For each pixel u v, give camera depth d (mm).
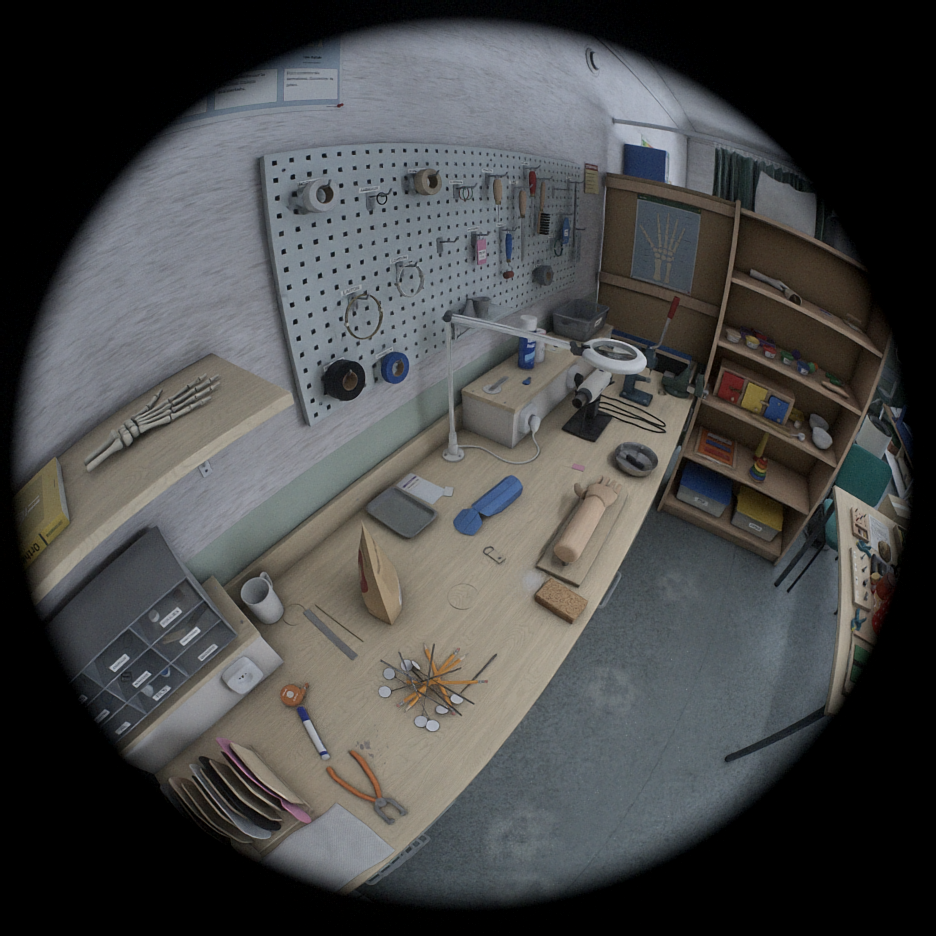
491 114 870
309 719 673
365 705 720
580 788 1133
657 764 1156
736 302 1611
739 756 1000
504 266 1244
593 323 1627
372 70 529
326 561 1011
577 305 1826
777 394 1505
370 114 611
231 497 786
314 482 988
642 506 1136
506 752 1292
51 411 375
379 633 857
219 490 753
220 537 790
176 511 672
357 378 879
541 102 997
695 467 2208
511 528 1093
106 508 327
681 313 1859
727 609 1693
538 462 1297
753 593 1737
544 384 1358
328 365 855
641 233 1733
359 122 606
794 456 1779
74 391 408
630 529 1072
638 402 1561
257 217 570
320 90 486
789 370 1357
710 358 1592
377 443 1135
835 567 1737
